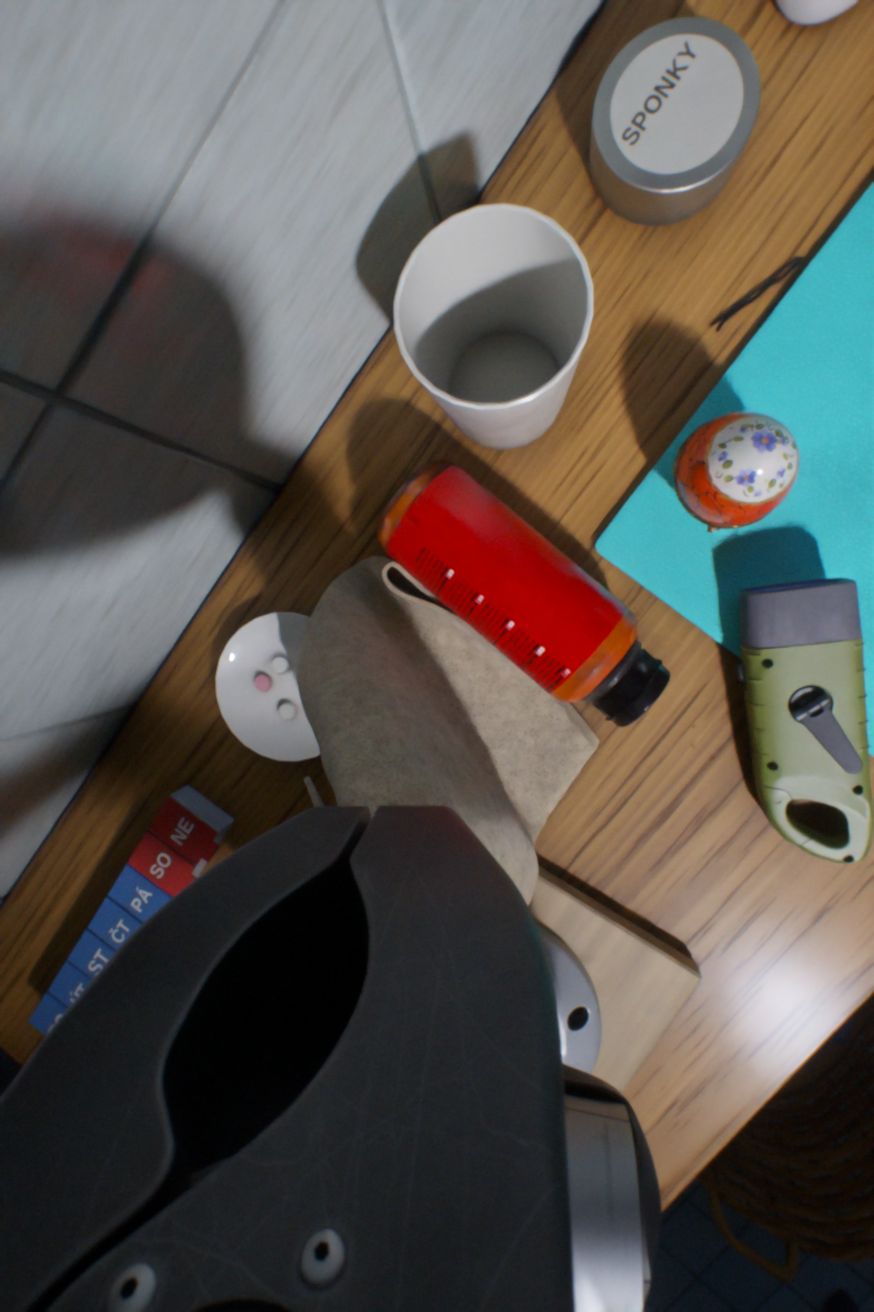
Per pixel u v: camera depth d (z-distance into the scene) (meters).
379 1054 0.075
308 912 0.111
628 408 0.328
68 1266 0.060
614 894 0.347
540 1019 0.078
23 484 0.205
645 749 0.339
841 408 0.310
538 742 0.342
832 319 0.308
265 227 0.222
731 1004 0.342
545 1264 0.056
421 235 0.315
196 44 0.163
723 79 0.284
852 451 0.310
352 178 0.244
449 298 0.283
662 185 0.291
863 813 0.303
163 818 0.362
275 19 0.179
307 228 0.241
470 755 0.280
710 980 0.343
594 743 0.337
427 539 0.295
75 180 0.158
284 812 0.372
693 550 0.325
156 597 0.326
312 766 0.368
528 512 0.340
